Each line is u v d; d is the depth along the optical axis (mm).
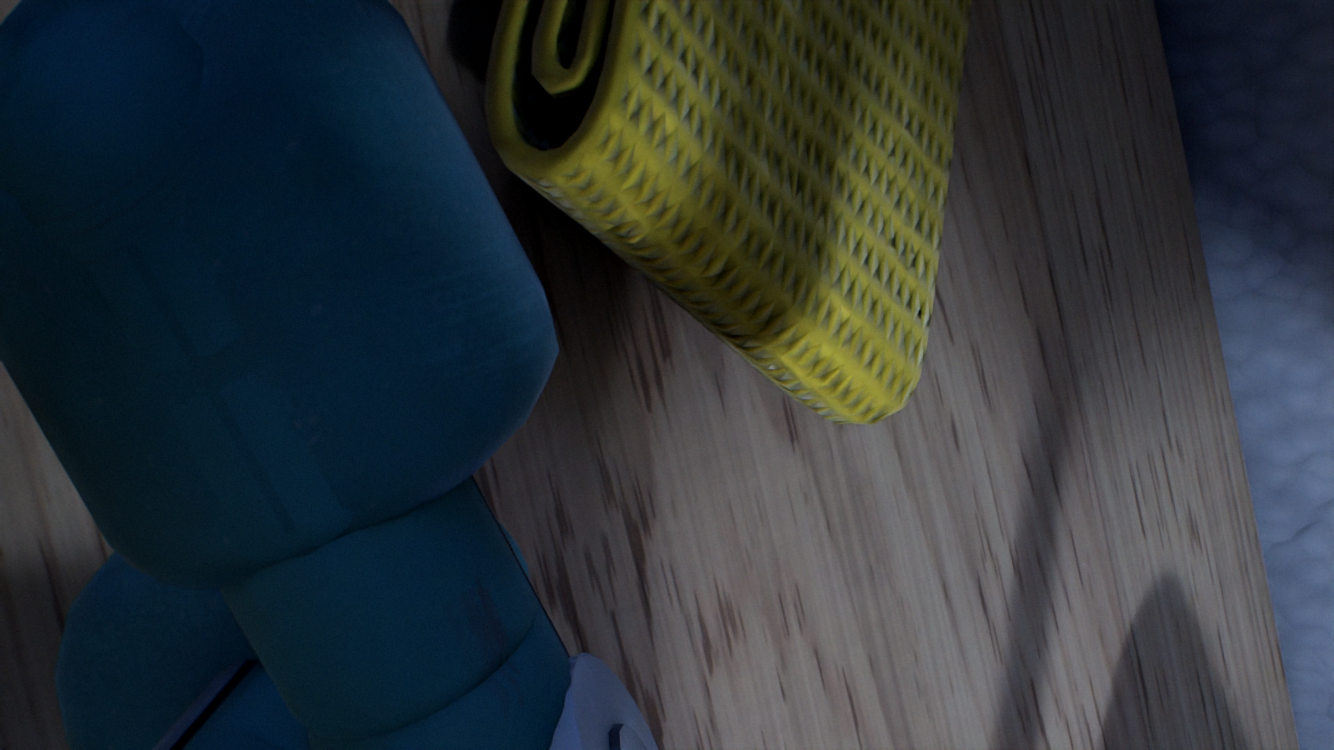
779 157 366
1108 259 489
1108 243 489
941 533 443
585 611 373
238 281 167
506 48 350
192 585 178
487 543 178
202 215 166
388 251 170
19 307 170
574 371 373
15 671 297
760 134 363
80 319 168
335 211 168
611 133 342
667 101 348
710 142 355
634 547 382
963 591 448
